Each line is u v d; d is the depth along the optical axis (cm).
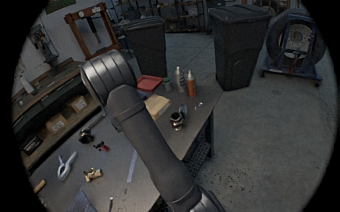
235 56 187.6
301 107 180.5
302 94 197.6
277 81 231.3
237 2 426.9
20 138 195.5
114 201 59.3
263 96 211.4
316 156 128.4
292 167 128.6
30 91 177.3
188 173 35.2
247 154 150.6
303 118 167.0
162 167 31.8
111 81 27.0
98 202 59.8
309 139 144.7
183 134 80.4
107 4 684.4
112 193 62.2
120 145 83.0
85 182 68.4
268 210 107.6
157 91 118.5
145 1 600.2
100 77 26.0
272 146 150.6
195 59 352.3
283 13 194.9
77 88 267.1
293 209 101.1
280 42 216.5
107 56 27.5
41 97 164.3
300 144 143.6
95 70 25.9
